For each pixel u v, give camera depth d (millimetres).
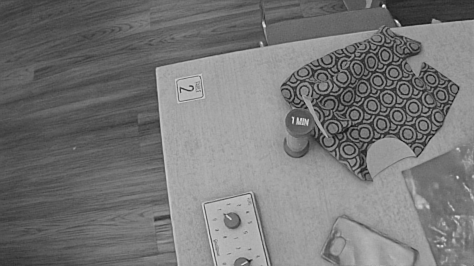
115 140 1516
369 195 634
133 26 1705
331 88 668
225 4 1711
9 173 1496
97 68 1641
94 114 1563
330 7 1674
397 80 686
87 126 1546
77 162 1494
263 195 647
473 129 660
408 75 689
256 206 641
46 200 1445
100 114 1561
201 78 729
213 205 630
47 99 1607
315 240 615
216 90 719
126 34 1692
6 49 1734
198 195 654
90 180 1464
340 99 677
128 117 1547
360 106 683
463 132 660
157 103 1560
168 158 680
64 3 1800
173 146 687
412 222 612
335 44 739
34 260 1360
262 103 704
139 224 1394
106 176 1466
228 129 691
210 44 1640
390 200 629
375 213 623
